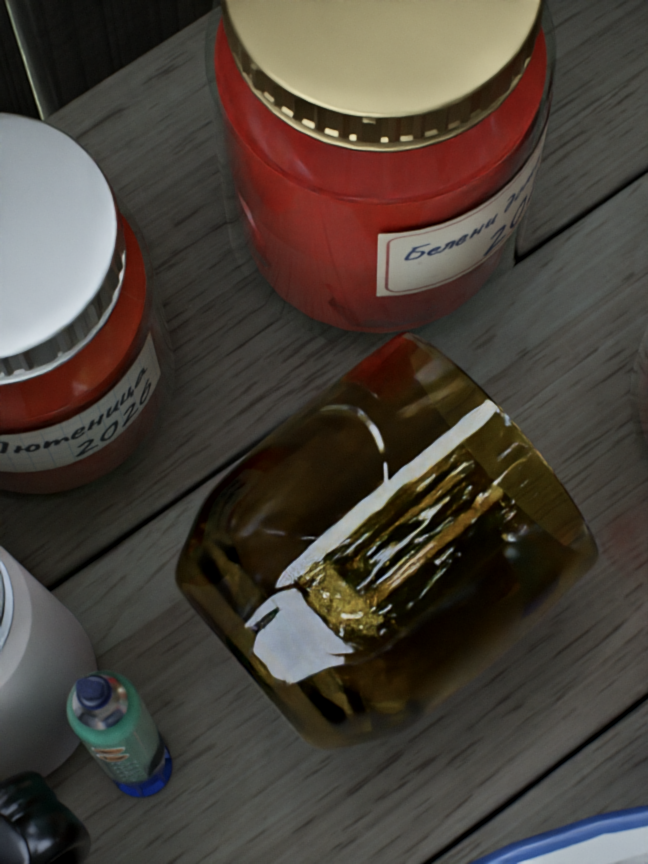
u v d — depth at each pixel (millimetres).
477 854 512
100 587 537
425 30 441
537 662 528
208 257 568
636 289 562
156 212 572
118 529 542
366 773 520
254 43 440
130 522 543
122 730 436
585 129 579
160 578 537
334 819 516
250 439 550
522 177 489
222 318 561
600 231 568
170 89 585
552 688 526
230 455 549
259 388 555
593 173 574
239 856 513
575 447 547
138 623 534
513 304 561
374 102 435
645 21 590
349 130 444
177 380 556
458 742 522
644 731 522
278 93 443
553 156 576
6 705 454
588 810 515
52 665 471
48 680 470
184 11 745
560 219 570
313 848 513
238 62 457
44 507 545
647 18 590
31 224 460
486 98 443
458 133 451
